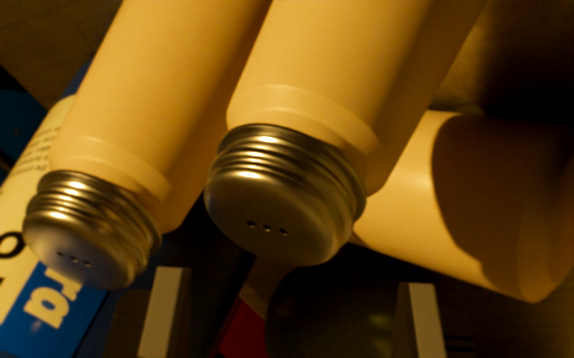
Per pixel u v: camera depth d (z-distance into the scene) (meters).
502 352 0.552
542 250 0.397
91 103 0.391
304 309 0.501
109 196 0.377
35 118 1.911
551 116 0.425
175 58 0.396
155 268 0.431
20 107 1.895
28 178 0.450
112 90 0.391
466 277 0.417
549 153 0.397
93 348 0.411
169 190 0.386
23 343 0.405
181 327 0.248
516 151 0.399
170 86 0.391
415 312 0.255
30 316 0.410
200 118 0.394
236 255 0.462
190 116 0.392
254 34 0.411
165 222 0.397
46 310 0.412
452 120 0.420
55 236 0.378
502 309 0.526
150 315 0.248
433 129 0.418
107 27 0.481
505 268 0.400
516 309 0.522
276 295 0.516
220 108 0.400
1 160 1.839
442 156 0.409
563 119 0.423
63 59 0.508
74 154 0.387
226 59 0.403
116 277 0.384
